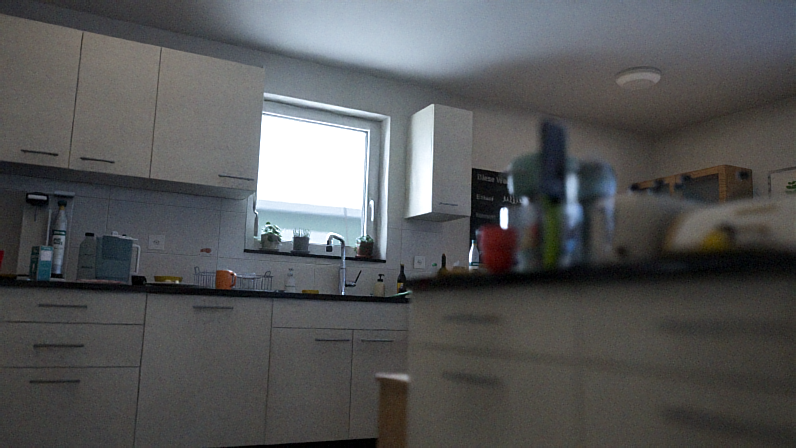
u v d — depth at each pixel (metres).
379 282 4.112
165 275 3.601
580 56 3.933
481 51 3.909
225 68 3.531
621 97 4.625
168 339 3.017
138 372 2.942
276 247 3.945
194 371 3.054
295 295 3.300
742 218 1.239
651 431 0.979
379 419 1.962
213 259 3.732
